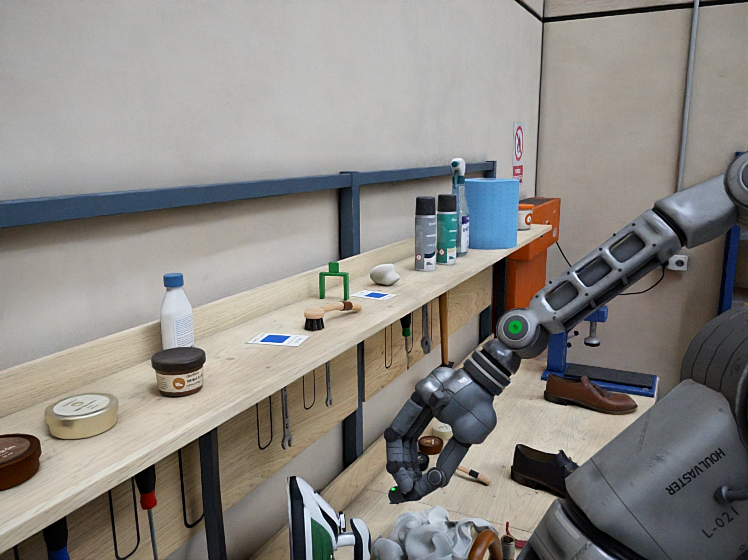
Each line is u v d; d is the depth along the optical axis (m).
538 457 1.645
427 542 1.320
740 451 0.370
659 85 2.978
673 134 2.990
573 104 3.172
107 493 0.872
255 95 1.164
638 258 1.001
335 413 1.449
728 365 0.385
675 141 2.992
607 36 3.040
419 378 2.051
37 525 0.528
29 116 0.774
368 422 1.730
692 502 0.373
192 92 1.019
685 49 2.900
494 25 2.444
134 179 0.928
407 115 1.783
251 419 1.159
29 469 0.579
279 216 1.267
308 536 1.072
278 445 1.247
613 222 3.192
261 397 0.802
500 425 1.966
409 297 1.276
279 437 1.248
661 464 0.378
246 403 0.774
